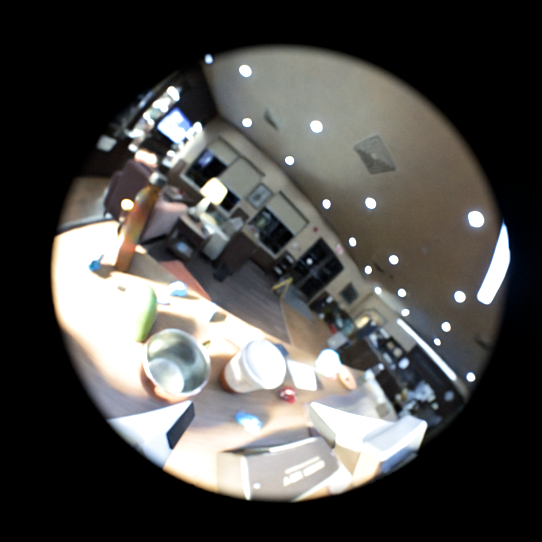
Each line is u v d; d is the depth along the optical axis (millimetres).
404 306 3523
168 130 1484
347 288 5660
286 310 3465
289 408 256
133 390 83
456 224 687
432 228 1061
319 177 2499
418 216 1170
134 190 767
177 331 142
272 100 1139
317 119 1126
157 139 1413
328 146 1499
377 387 871
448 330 1610
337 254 4861
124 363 98
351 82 411
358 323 5700
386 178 1204
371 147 993
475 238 514
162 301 230
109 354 85
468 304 885
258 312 2370
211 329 302
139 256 246
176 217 1481
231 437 124
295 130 1601
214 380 204
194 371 164
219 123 2369
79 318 64
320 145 1593
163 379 132
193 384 148
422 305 2363
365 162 1264
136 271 217
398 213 1483
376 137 827
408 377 2589
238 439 127
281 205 3899
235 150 2909
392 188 1247
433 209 886
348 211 2749
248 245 2217
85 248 108
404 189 1088
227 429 134
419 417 1394
